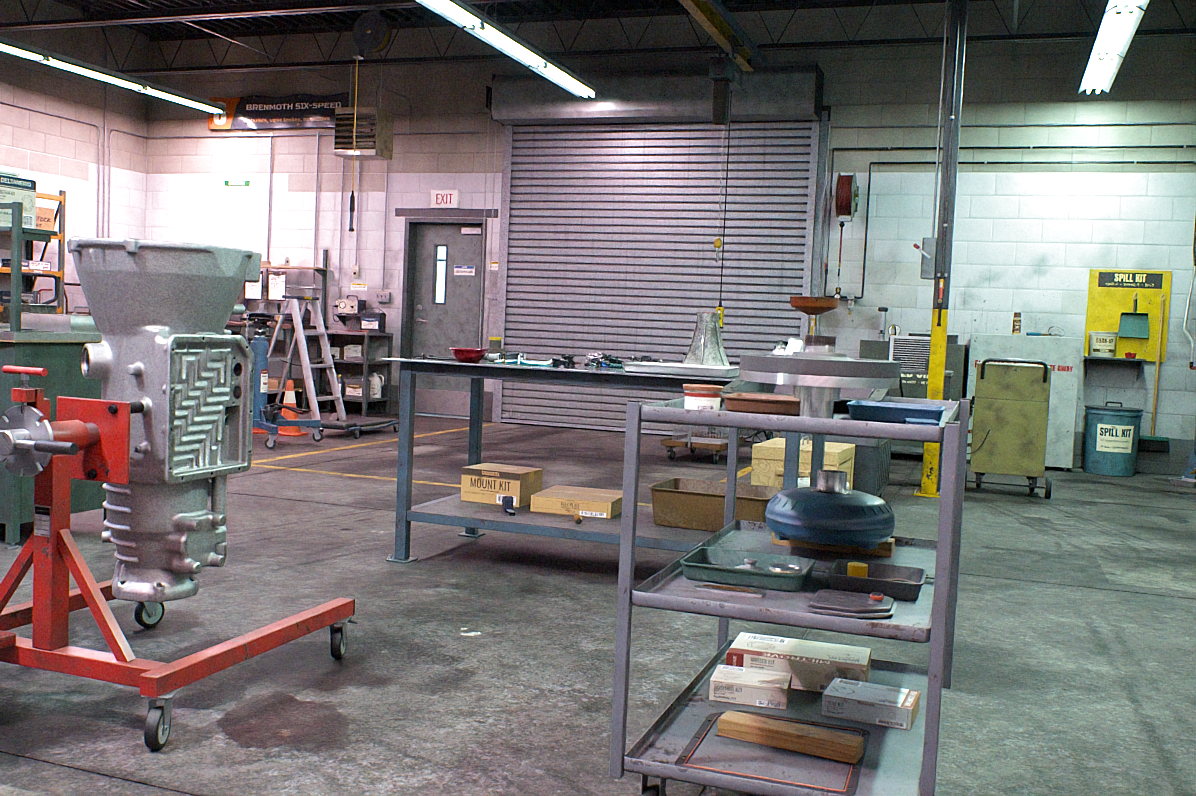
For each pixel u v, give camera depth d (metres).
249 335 11.768
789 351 4.366
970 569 5.166
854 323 10.367
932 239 7.455
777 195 10.510
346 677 3.221
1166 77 9.423
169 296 2.922
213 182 12.641
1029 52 9.769
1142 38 8.702
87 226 12.156
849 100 10.293
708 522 4.593
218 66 11.463
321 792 2.438
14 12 11.083
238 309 3.216
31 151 11.391
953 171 7.416
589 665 3.443
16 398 2.652
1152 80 9.459
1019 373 7.636
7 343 4.641
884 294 10.267
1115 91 9.557
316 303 10.227
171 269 2.899
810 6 10.364
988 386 7.705
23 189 4.748
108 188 12.406
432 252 11.941
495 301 11.549
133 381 2.959
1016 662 3.684
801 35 10.411
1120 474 9.235
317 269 12.038
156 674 2.617
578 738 2.830
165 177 12.857
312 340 12.090
